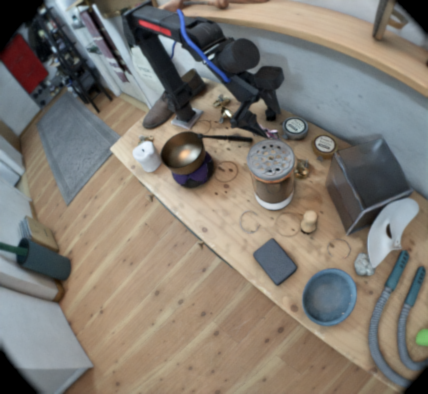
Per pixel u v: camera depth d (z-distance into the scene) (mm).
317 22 309
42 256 1276
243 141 682
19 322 879
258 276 537
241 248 577
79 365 1053
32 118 3099
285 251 547
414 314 378
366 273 443
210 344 1130
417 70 215
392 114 438
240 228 600
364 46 256
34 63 2548
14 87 2459
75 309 1390
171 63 606
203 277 1311
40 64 2658
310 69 541
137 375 1105
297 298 492
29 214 1843
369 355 376
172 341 1177
